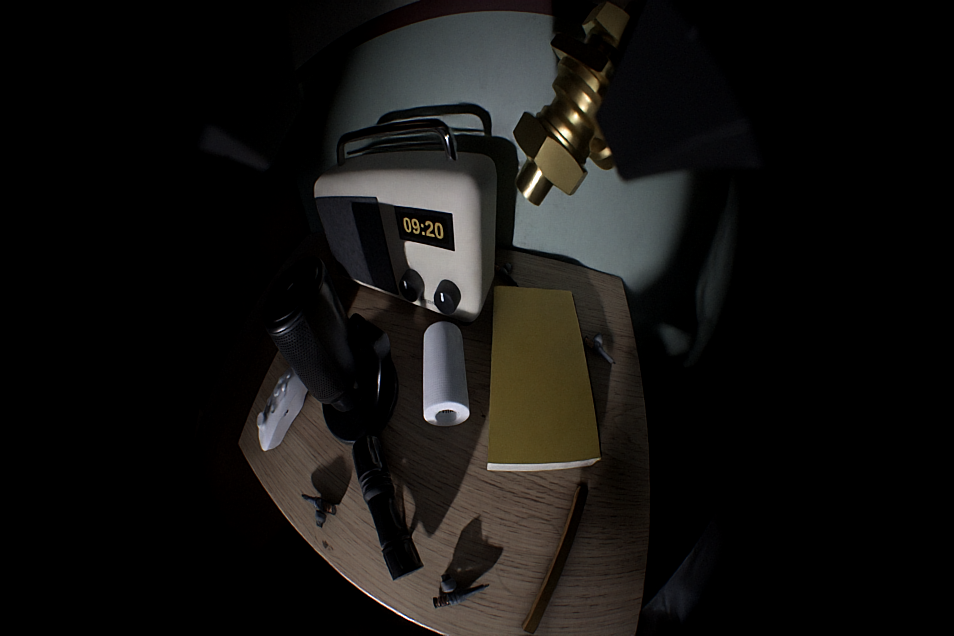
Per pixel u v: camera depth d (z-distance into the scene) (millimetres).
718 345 338
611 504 163
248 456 160
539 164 97
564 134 90
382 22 190
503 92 243
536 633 102
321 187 227
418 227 209
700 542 122
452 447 208
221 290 269
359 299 322
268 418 170
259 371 259
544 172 99
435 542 155
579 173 95
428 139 305
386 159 224
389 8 176
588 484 179
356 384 196
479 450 206
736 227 191
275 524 236
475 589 127
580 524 158
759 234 156
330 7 155
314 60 218
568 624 102
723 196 184
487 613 118
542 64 206
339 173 223
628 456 188
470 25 192
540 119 94
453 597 120
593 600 111
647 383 489
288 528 272
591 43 64
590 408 202
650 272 324
